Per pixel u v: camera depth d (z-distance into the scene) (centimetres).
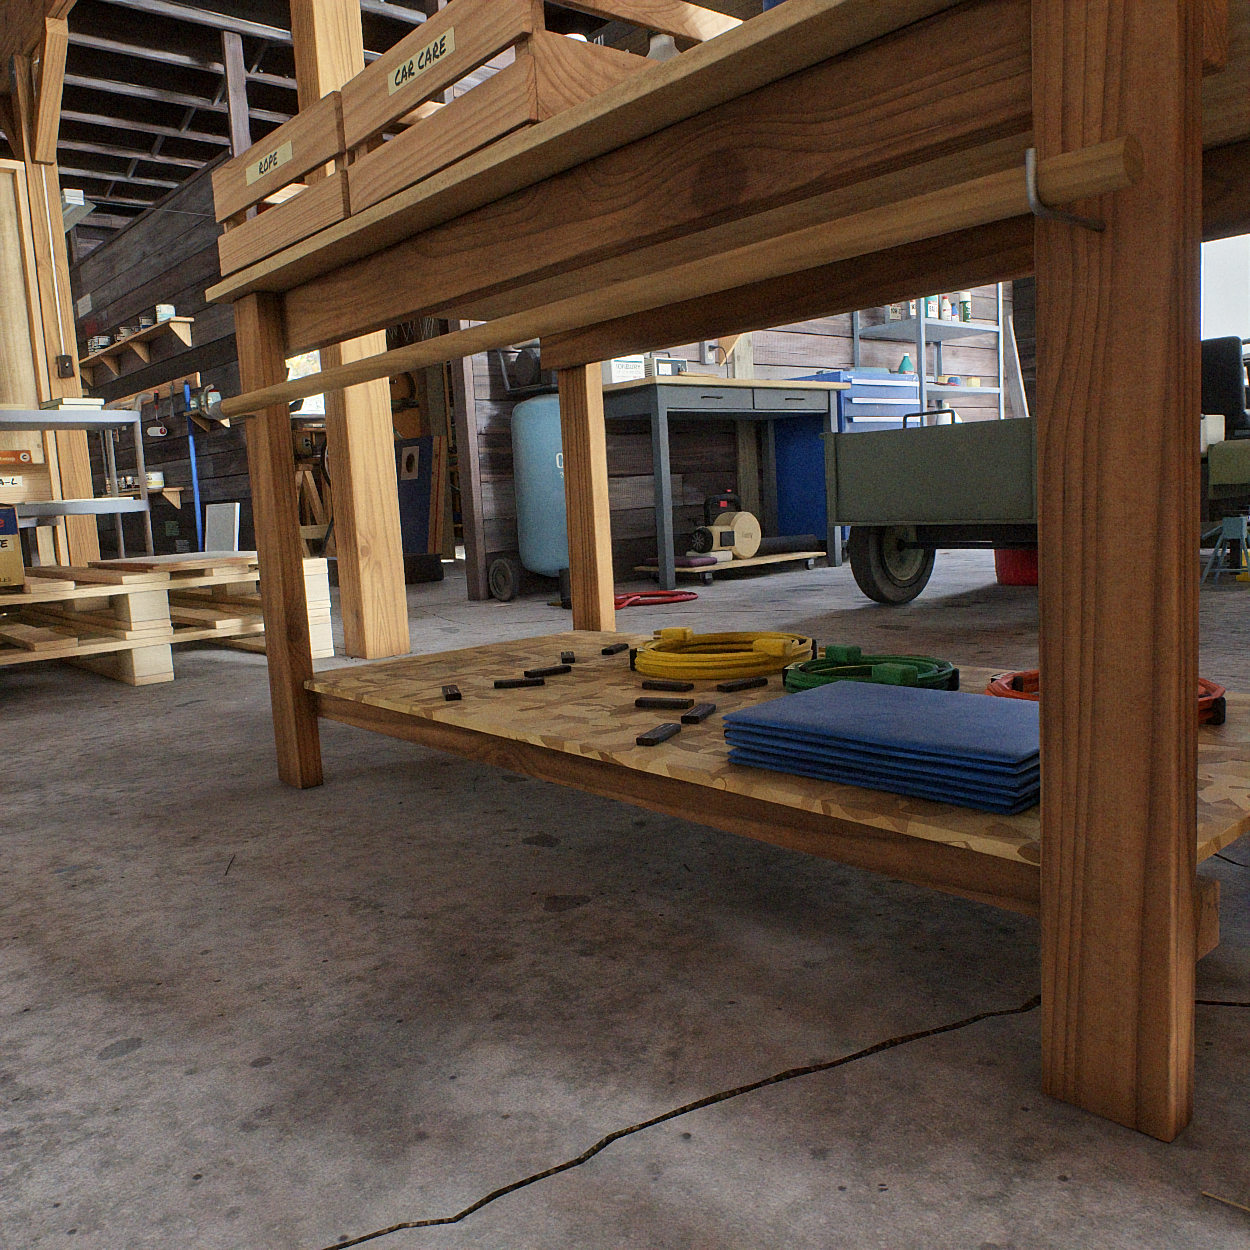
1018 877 78.7
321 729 212.1
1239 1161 66.5
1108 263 64.7
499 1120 75.5
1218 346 403.9
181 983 100.4
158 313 670.0
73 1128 77.3
